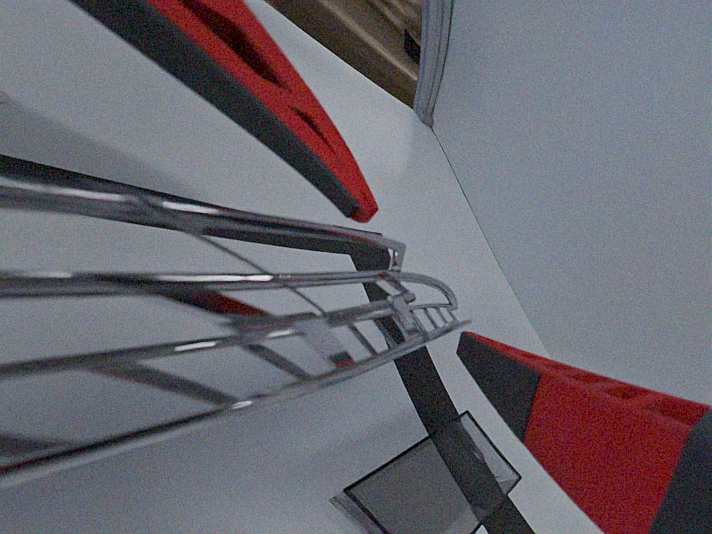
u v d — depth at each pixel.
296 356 0.142
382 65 0.974
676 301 0.272
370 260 0.206
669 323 0.281
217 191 0.164
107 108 0.163
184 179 0.160
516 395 0.057
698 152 0.228
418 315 0.226
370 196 0.057
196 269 0.141
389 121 0.319
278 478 0.120
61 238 0.130
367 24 0.968
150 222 0.143
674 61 0.214
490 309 0.317
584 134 0.273
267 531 0.114
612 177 0.271
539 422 0.052
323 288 0.168
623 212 0.275
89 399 0.112
